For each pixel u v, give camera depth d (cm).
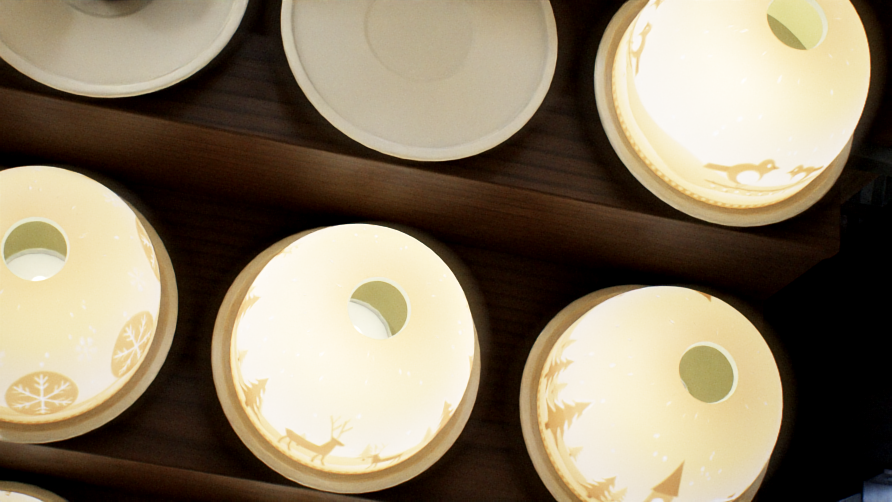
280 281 63.7
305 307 62.2
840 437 92.3
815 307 92.3
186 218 70.8
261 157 66.4
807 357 92.1
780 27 70.1
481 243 72.5
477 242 72.4
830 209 68.6
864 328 85.5
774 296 98.7
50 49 62.6
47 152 68.7
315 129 65.0
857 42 62.5
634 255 71.5
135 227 63.8
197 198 71.3
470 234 71.6
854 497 172.0
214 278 70.1
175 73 63.0
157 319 66.5
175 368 68.2
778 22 70.2
